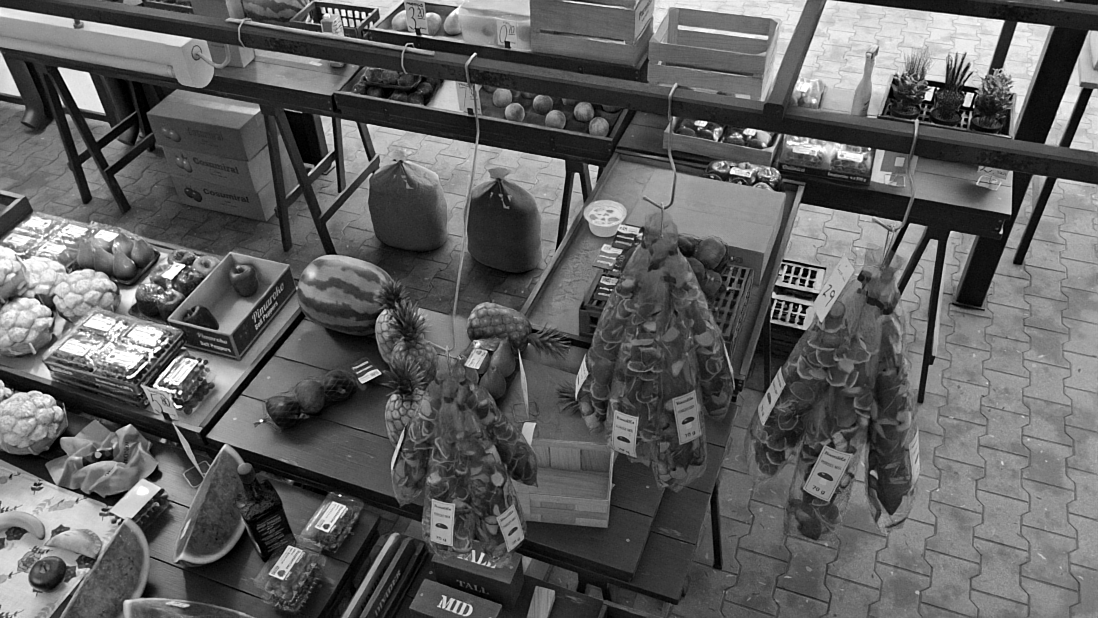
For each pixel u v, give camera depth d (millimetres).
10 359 2501
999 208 2785
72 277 2536
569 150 3227
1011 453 3222
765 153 2955
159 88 4606
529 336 2370
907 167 1026
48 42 1437
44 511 2169
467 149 4810
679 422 1298
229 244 4291
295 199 4182
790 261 3784
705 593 2870
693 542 2038
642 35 3306
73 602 1863
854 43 5499
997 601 2811
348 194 4173
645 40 3364
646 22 3320
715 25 3346
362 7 3754
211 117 4153
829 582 2881
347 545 2068
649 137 3158
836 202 2965
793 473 3195
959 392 3437
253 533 1967
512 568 1928
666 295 1305
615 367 1348
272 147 3817
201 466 2252
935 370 3523
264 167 4297
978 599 2818
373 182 4018
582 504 1956
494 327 2342
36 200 4625
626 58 3271
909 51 5397
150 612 1848
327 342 2472
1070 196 4299
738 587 2881
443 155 4777
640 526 2003
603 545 1972
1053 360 3537
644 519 2016
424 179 3983
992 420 3332
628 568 1928
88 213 4523
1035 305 3766
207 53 1388
